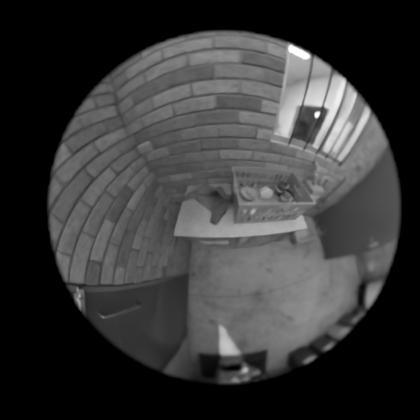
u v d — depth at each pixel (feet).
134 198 1.261
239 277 3.371
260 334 1.464
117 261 0.707
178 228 1.549
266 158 1.606
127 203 1.099
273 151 1.446
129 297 0.608
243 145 1.407
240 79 0.460
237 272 3.517
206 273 3.500
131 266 0.951
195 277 3.360
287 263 3.510
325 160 1.297
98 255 0.411
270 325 1.704
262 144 1.356
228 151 1.521
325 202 3.027
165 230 2.324
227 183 2.275
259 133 1.180
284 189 1.708
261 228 1.527
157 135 1.067
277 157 1.550
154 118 0.790
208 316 2.226
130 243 1.076
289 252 3.838
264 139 1.268
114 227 0.796
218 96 0.690
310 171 1.707
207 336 1.520
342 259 2.635
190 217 1.690
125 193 1.038
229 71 0.360
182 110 0.807
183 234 1.482
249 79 0.445
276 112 0.810
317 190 1.690
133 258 1.055
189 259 3.814
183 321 1.714
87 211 0.354
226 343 1.272
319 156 1.296
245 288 3.040
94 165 0.380
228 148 1.468
